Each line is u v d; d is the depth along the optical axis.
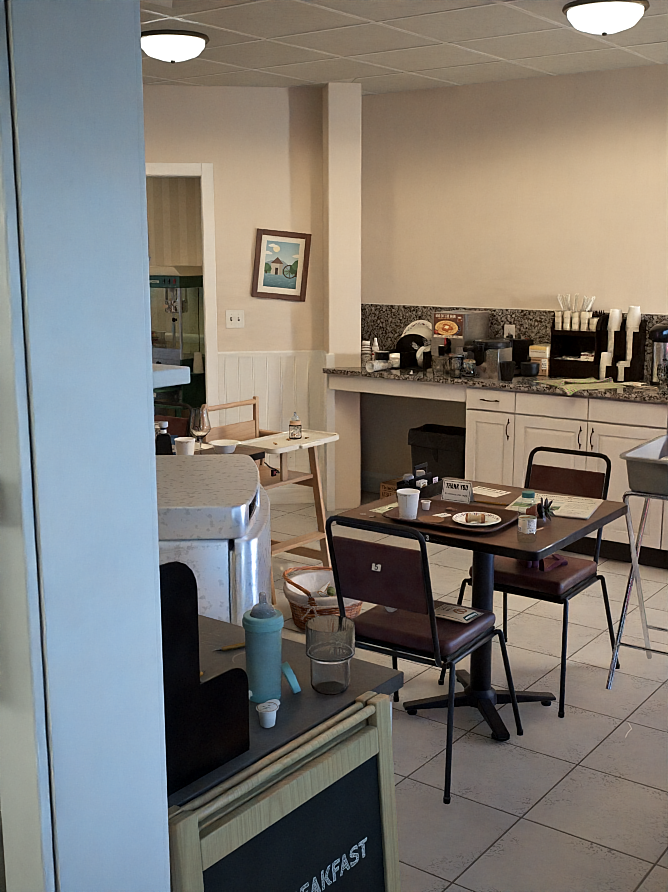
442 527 3.421
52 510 1.061
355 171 6.336
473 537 3.330
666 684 4.028
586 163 5.951
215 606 2.840
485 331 6.361
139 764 1.201
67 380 1.059
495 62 5.542
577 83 5.913
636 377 5.818
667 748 3.518
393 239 6.793
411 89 6.517
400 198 6.716
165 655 1.415
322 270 6.633
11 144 0.984
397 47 5.127
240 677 1.547
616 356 5.831
